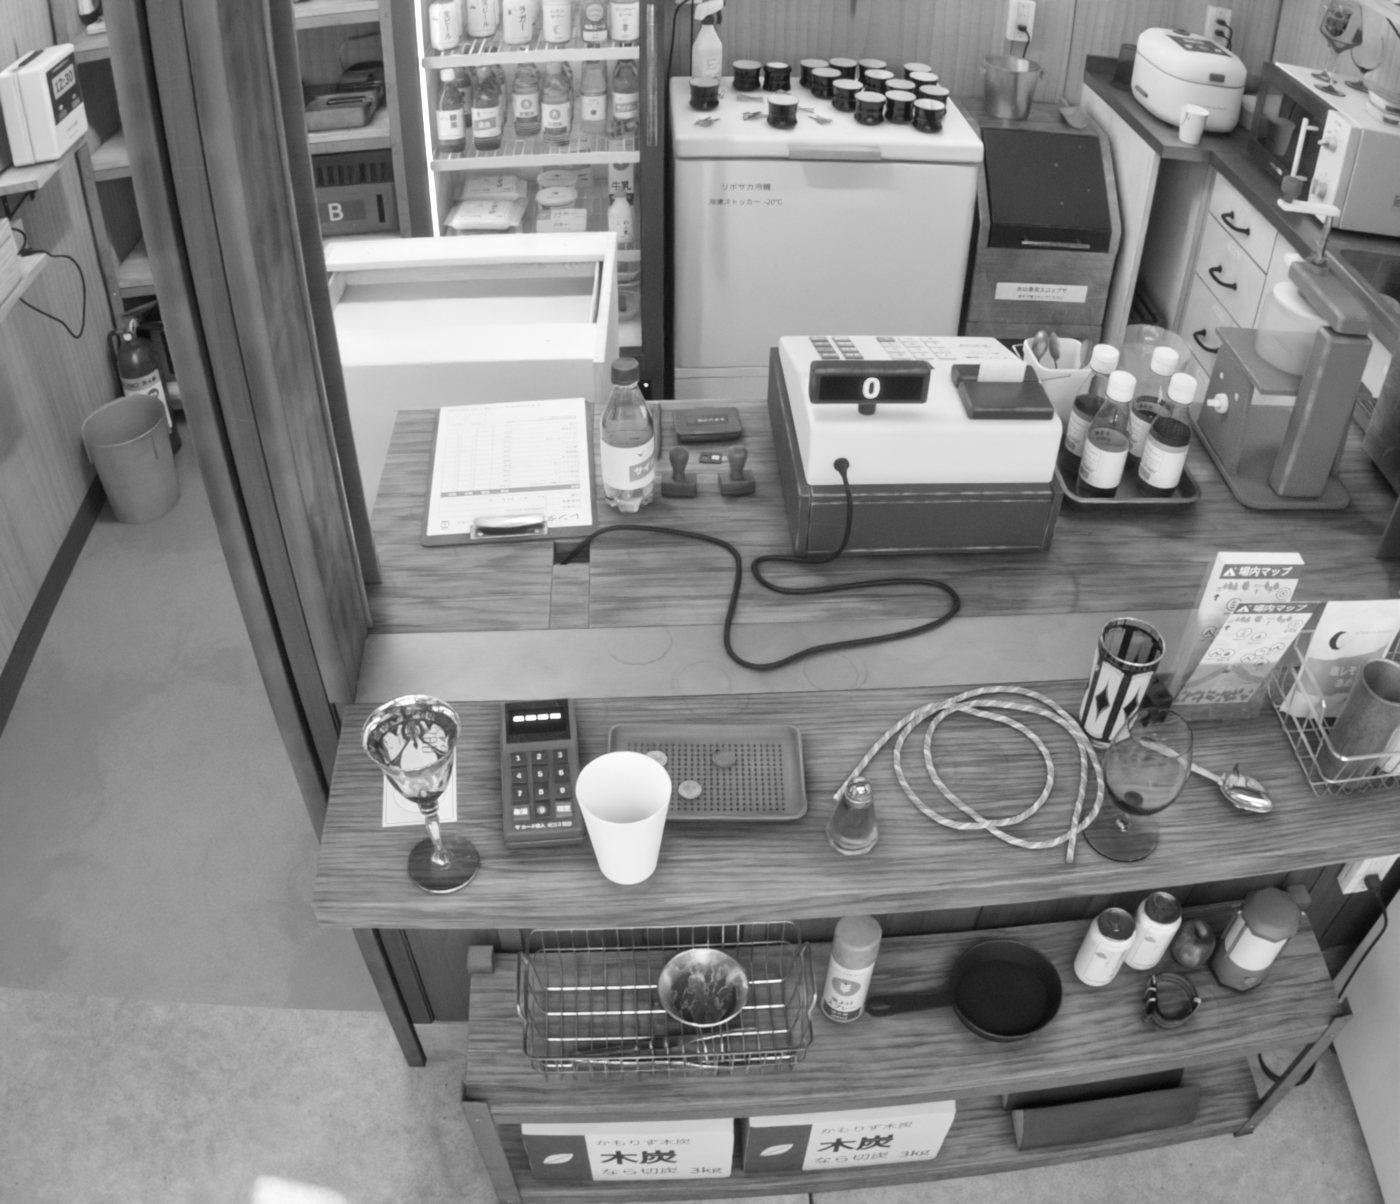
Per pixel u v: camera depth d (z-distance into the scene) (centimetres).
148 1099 180.6
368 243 236.0
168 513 300.8
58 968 198.2
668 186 341.2
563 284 240.7
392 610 142.4
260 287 97.1
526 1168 171.1
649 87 250.2
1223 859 116.5
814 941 171.8
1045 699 132.4
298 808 231.0
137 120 85.2
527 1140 158.6
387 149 325.7
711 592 145.9
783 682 134.8
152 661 260.0
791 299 304.5
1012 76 297.4
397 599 143.9
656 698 132.6
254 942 207.0
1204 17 308.1
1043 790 123.5
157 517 298.5
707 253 294.3
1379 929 173.1
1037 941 166.5
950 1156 173.5
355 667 132.4
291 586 120.5
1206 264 289.8
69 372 279.6
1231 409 162.3
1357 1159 173.5
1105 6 306.8
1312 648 124.1
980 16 309.2
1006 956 163.6
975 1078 150.2
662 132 263.5
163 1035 190.5
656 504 158.4
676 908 113.6
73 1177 167.2
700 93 283.9
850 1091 149.1
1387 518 161.2
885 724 130.3
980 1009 157.8
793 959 158.1
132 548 289.9
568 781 119.4
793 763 125.1
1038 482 147.2
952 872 115.8
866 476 145.1
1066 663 137.6
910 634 140.5
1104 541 154.9
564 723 123.9
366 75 294.2
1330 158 233.6
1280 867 118.8
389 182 302.8
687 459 156.5
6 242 205.9
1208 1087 180.3
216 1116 179.8
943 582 148.1
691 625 141.7
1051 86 324.0
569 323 228.5
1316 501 160.6
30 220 250.6
